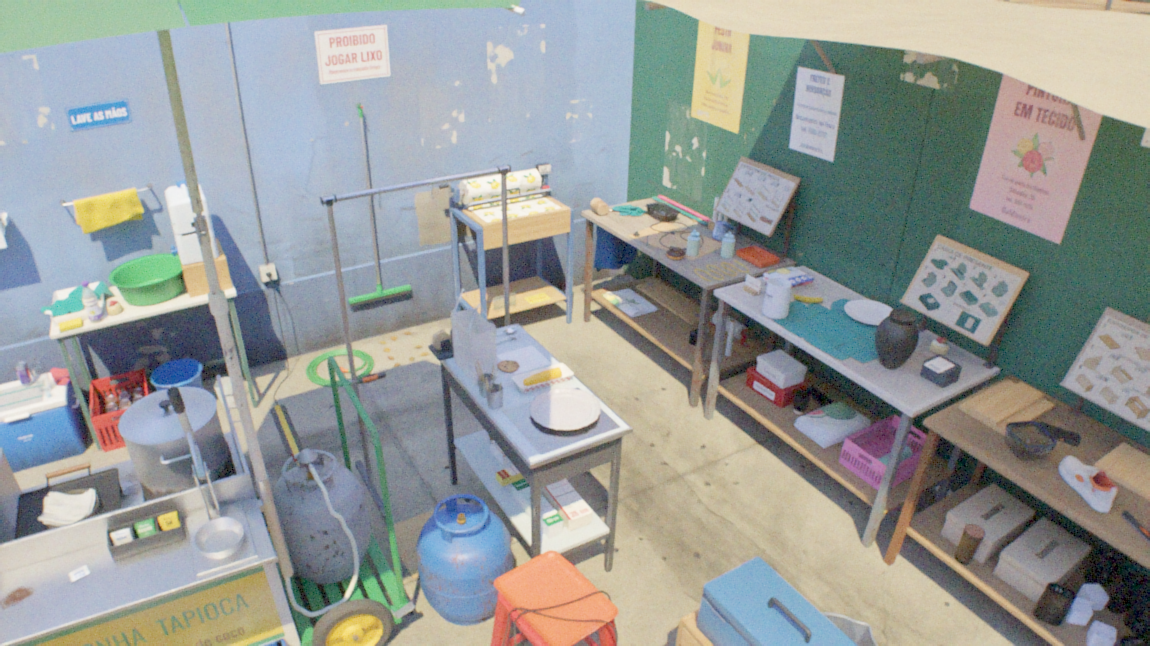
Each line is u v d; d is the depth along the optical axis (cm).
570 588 240.8
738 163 408.2
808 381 375.7
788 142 380.6
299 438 383.2
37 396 350.7
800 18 249.2
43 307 340.0
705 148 439.9
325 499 254.8
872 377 294.6
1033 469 241.9
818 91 353.8
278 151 394.7
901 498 312.5
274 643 245.9
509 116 454.4
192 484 221.3
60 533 191.2
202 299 363.8
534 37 438.5
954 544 287.2
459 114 437.7
